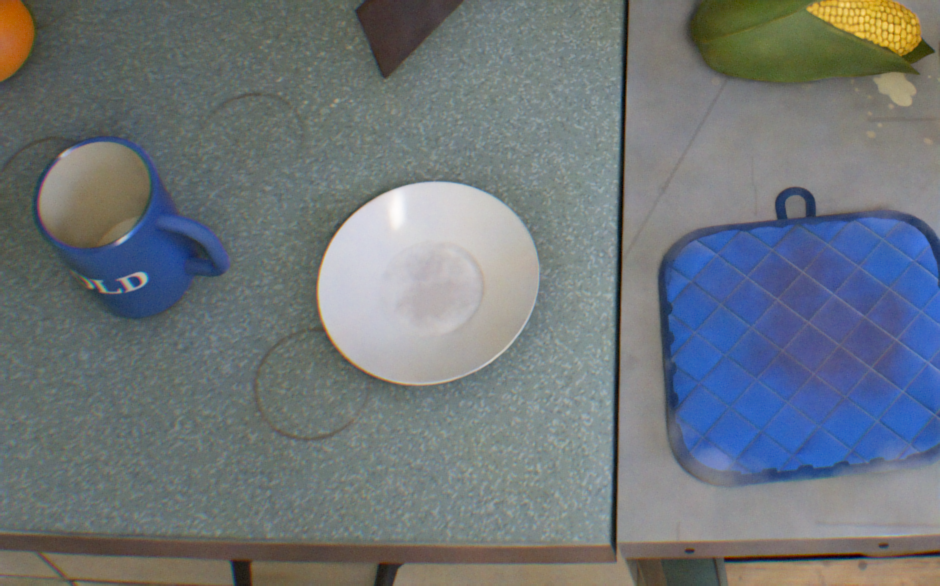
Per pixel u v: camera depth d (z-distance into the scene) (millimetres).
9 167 1198
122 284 1092
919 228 1145
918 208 1163
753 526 1056
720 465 1066
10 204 1182
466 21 1248
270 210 1175
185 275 1134
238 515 1065
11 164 1199
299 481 1076
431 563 1168
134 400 1106
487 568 1175
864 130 1194
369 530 1059
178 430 1095
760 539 1052
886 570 1719
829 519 1057
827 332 1108
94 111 1219
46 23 1260
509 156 1192
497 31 1243
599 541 1053
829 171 1179
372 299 1132
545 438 1088
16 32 1211
